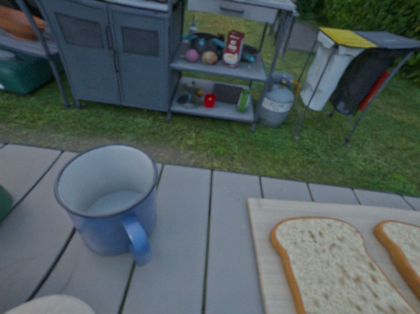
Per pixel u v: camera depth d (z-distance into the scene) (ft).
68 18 3.865
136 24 3.849
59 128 4.588
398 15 9.914
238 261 0.805
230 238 0.866
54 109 5.033
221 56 4.725
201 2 3.602
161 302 0.682
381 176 4.707
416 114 7.071
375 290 0.726
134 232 0.602
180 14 5.054
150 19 3.787
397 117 6.886
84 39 4.059
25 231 0.792
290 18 4.074
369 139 5.727
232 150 4.764
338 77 4.657
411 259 0.826
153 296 0.691
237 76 4.405
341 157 5.043
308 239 0.818
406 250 0.847
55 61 5.878
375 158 5.141
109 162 0.825
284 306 0.686
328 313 0.656
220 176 1.096
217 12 3.684
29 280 0.697
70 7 3.762
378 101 7.596
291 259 0.754
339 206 1.007
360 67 4.654
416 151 5.626
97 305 0.660
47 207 0.862
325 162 4.889
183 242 0.831
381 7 10.788
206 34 5.127
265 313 0.681
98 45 4.115
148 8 3.731
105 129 4.748
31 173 0.968
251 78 4.417
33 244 0.763
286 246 0.787
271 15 3.666
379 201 1.111
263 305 0.700
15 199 0.874
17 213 0.835
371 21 10.857
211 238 0.856
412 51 4.273
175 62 4.430
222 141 4.970
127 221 0.625
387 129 6.277
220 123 5.279
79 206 0.796
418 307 0.770
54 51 4.491
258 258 0.791
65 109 5.070
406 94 8.131
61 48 4.198
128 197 0.931
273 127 5.597
